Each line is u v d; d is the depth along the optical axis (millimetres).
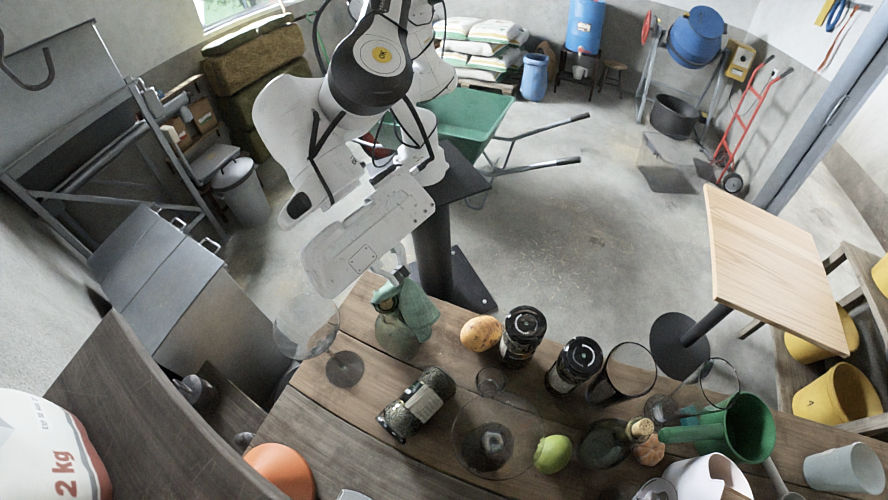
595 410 501
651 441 416
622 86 3325
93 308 796
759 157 1860
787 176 1594
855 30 834
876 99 1690
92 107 894
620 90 3105
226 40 1762
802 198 2060
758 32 1850
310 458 469
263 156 2530
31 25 809
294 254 1892
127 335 205
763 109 1818
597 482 418
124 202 1223
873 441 317
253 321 1078
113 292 828
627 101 3130
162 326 741
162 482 133
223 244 1984
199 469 143
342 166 371
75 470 106
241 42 1888
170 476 137
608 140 2557
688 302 1518
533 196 2105
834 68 1011
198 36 1815
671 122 2501
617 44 2969
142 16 1350
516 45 2973
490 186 1048
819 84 1144
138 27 1363
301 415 521
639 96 3132
